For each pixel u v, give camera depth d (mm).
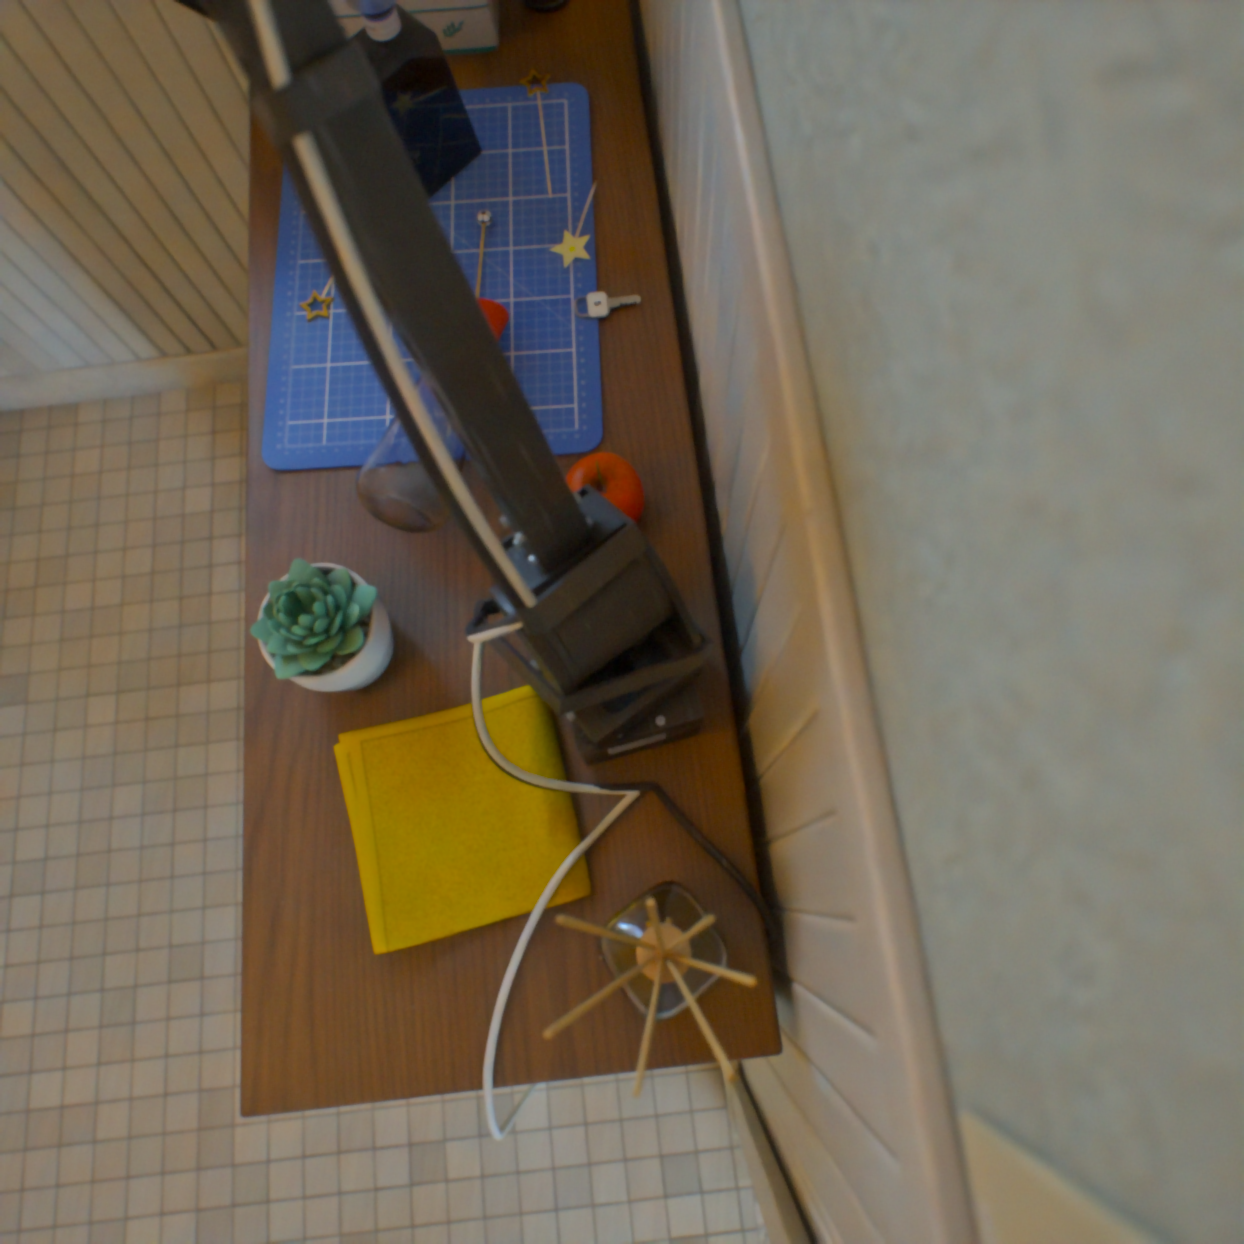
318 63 291
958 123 183
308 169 298
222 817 1466
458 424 396
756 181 359
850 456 295
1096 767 157
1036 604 173
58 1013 1390
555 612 457
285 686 662
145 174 1235
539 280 749
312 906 617
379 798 626
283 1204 1304
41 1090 1360
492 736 635
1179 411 123
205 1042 1370
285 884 622
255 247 774
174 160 1216
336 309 749
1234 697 118
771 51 339
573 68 816
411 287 350
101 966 1408
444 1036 591
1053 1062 190
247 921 616
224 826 1461
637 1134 1311
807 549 322
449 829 619
